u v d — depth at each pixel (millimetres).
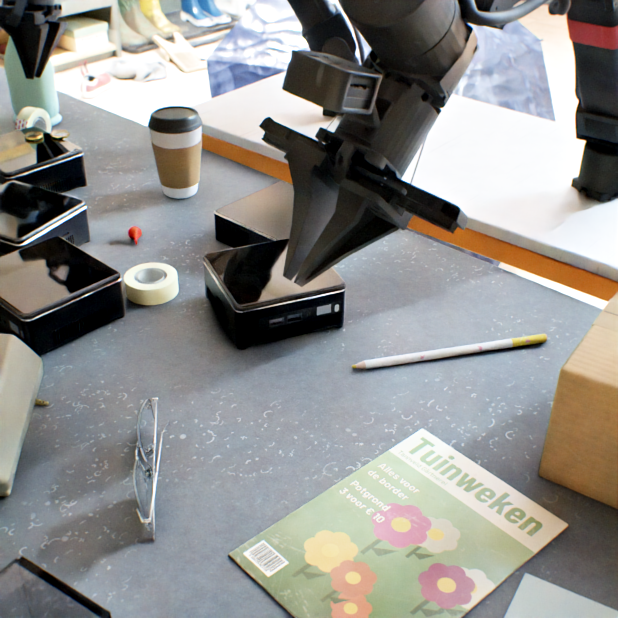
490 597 620
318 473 720
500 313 921
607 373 655
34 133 1168
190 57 3978
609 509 691
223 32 4432
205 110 1315
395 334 886
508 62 2452
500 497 698
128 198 1130
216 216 1019
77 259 899
